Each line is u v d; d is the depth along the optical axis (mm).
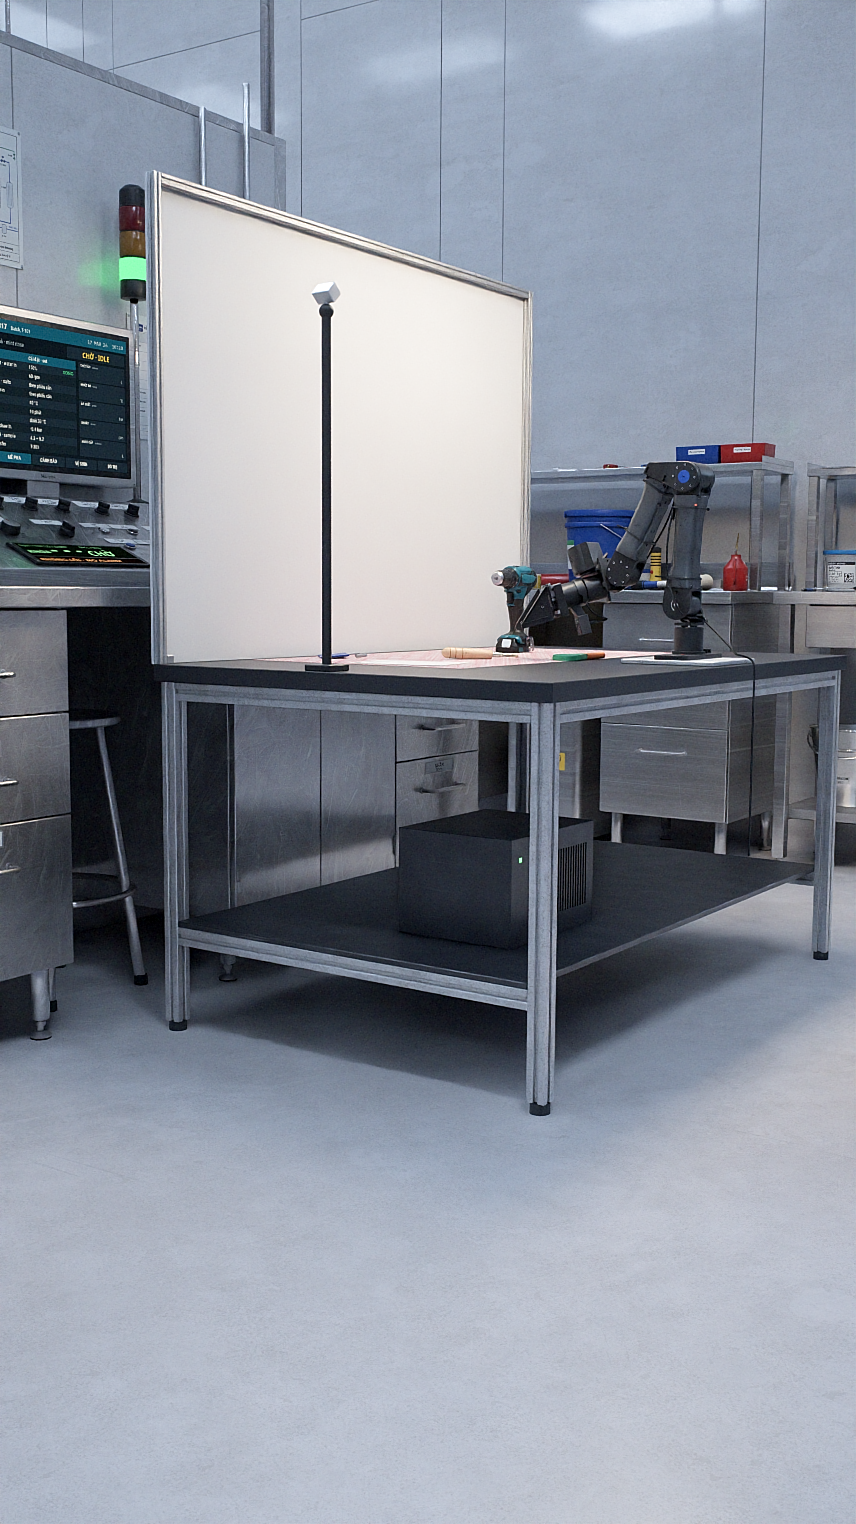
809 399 5199
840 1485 1536
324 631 2804
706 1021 3187
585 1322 1874
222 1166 2371
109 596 2993
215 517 3136
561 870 2971
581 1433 1627
